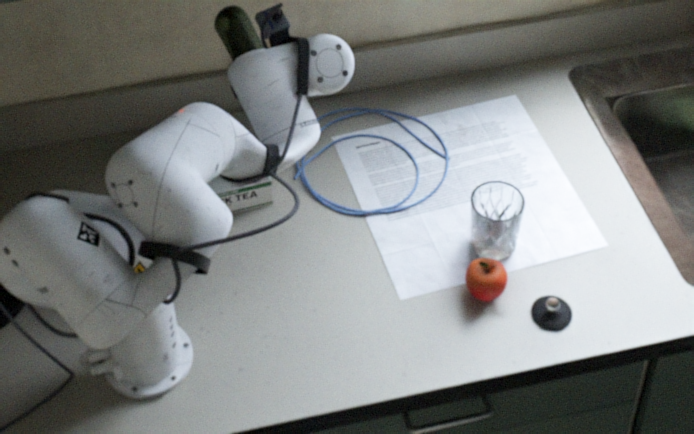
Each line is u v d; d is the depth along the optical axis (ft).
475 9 6.881
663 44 7.229
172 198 4.055
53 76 6.515
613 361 5.633
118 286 3.981
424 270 5.976
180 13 6.438
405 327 5.725
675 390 6.194
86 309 3.950
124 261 4.085
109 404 5.454
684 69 7.039
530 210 6.254
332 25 6.722
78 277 3.962
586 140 6.635
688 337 5.645
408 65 6.956
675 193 6.999
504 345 5.631
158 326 5.277
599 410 6.153
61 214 4.043
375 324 5.744
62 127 6.675
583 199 6.307
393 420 5.793
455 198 6.333
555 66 7.107
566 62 7.131
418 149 6.615
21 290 4.211
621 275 5.921
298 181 6.466
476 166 6.504
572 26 7.049
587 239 6.095
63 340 5.728
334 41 4.913
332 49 4.899
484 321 5.738
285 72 4.831
